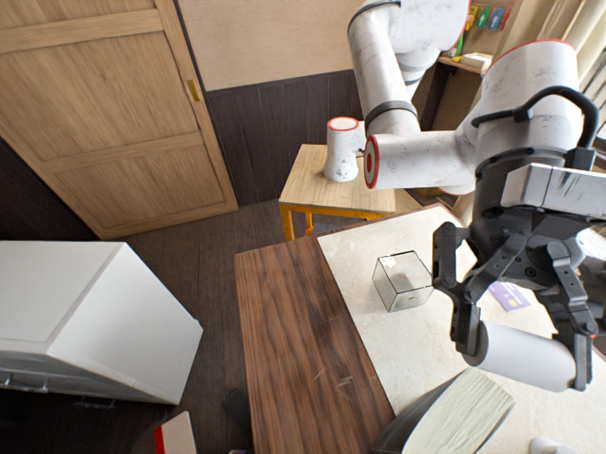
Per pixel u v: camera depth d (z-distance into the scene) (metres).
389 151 0.320
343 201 0.910
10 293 0.690
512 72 0.240
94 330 0.691
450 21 0.482
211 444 0.999
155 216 1.872
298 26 1.320
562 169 0.141
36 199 1.563
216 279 1.575
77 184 1.550
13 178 1.442
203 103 1.422
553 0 1.023
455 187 0.363
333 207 0.900
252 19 1.249
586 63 0.783
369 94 0.395
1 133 1.253
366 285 0.503
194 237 1.855
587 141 0.145
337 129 0.868
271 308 0.483
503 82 0.244
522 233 0.200
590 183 0.137
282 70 1.448
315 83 1.544
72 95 1.238
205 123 1.501
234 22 1.238
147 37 1.167
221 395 1.121
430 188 1.902
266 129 1.665
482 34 1.441
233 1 1.182
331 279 0.520
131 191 1.682
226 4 1.182
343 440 0.336
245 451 0.968
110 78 1.235
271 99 1.541
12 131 1.261
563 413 0.336
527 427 0.329
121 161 1.529
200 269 1.640
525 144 0.203
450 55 1.572
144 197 1.739
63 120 1.300
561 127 0.199
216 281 1.564
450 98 1.773
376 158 0.321
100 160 1.482
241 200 2.016
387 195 0.917
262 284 0.523
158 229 1.947
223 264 1.656
